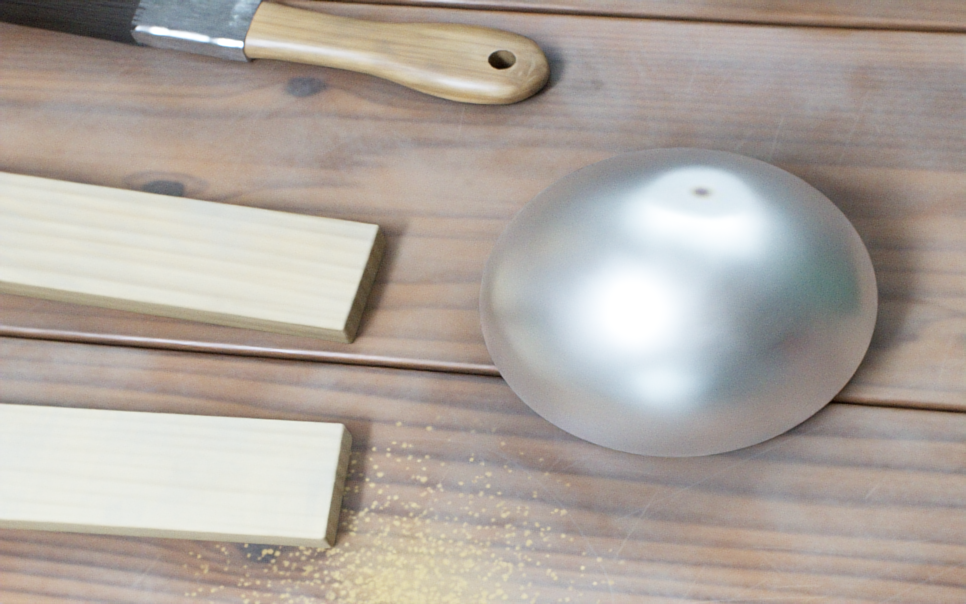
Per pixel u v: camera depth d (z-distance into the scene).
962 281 0.589
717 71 0.622
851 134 0.610
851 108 0.613
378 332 0.602
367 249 0.595
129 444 0.580
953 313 0.585
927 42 0.618
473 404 0.591
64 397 0.605
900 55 0.617
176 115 0.636
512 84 0.613
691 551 0.568
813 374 0.540
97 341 0.613
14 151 0.637
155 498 0.573
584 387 0.539
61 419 0.585
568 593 0.567
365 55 0.623
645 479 0.577
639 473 0.578
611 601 0.565
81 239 0.606
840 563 0.562
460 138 0.623
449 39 0.619
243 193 0.624
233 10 0.632
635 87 0.623
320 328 0.589
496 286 0.553
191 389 0.602
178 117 0.636
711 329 0.521
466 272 0.606
